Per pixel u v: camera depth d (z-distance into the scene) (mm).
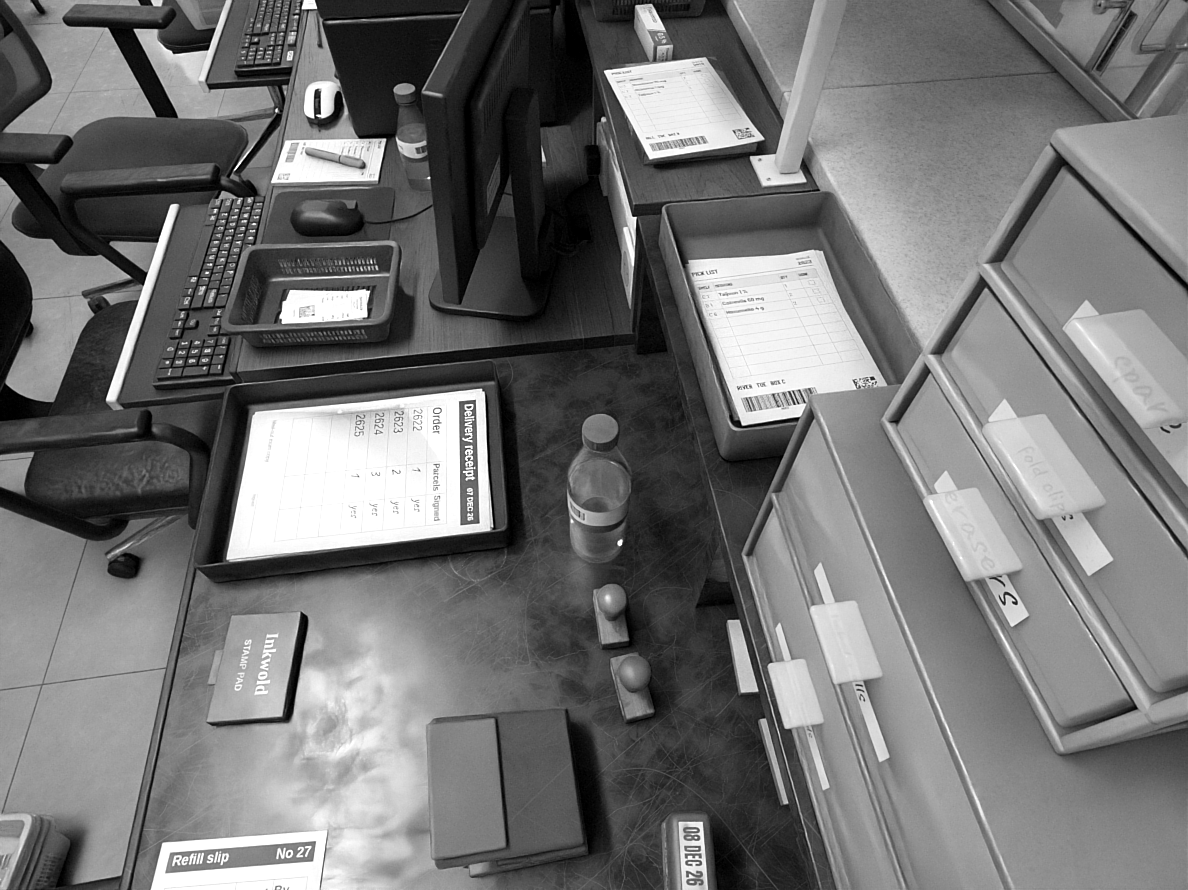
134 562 1553
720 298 703
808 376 645
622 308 1014
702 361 623
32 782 1328
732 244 760
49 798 1313
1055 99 882
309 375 966
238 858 617
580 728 683
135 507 1199
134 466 1203
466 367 901
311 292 1021
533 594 762
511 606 754
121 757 1354
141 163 1691
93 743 1368
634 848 625
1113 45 823
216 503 797
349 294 1017
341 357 956
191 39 1974
